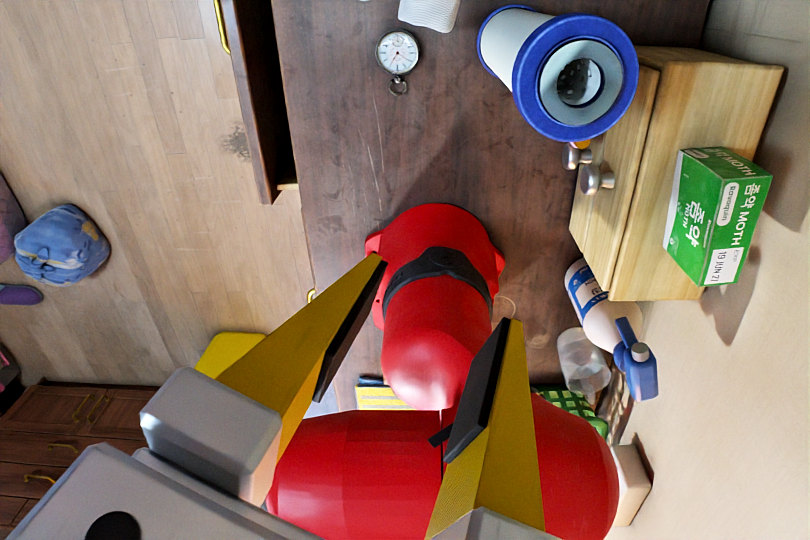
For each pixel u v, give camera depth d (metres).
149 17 1.140
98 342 1.850
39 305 1.741
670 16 0.427
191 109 1.286
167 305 1.717
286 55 0.462
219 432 0.064
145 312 1.741
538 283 0.620
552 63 0.238
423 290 0.431
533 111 0.258
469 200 0.553
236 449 0.063
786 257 0.346
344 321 0.095
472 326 0.394
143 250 1.573
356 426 0.300
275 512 0.277
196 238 1.540
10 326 1.818
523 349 0.103
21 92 1.252
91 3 1.117
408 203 0.558
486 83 0.475
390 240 0.544
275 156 0.592
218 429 0.064
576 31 0.232
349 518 0.265
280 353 0.081
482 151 0.518
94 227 1.496
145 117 1.299
